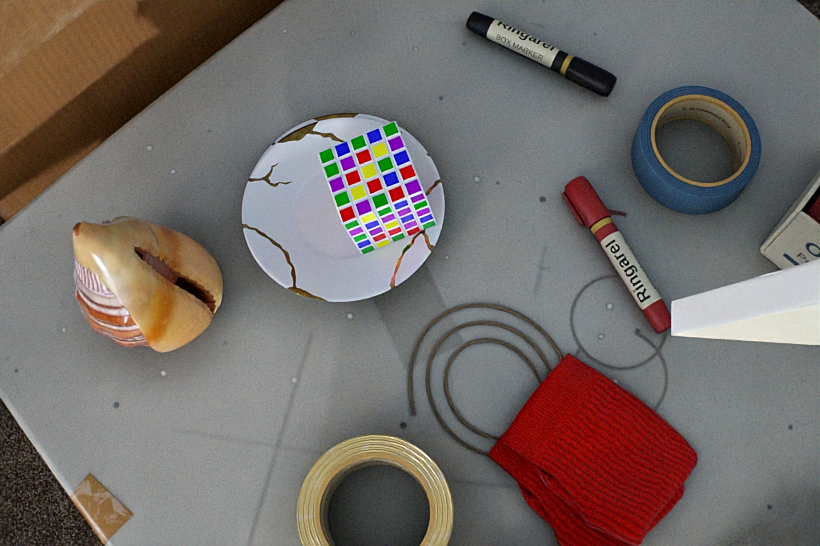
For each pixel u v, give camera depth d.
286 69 0.775
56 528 1.384
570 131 0.743
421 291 0.703
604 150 0.736
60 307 0.713
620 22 0.776
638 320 0.688
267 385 0.684
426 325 0.694
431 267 0.709
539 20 0.780
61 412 0.684
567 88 0.756
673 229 0.711
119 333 0.631
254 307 0.705
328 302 0.704
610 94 0.753
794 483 0.640
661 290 0.695
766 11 0.775
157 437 0.674
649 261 0.703
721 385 0.668
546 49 0.748
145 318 0.622
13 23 0.558
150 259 0.623
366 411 0.674
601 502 0.616
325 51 0.779
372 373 0.684
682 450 0.644
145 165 0.751
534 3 0.786
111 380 0.691
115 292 0.603
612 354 0.680
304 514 0.604
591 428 0.646
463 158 0.739
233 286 0.712
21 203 0.845
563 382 0.659
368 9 0.792
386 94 0.762
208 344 0.697
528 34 0.776
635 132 0.740
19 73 0.716
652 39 0.769
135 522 0.654
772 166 0.725
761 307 0.399
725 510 0.637
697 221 0.712
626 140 0.738
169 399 0.684
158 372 0.691
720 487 0.643
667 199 0.704
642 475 0.629
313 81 0.770
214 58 0.783
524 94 0.756
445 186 0.732
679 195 0.688
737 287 0.422
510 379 0.677
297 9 0.795
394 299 0.702
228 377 0.688
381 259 0.691
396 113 0.756
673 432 0.653
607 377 0.667
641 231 0.711
